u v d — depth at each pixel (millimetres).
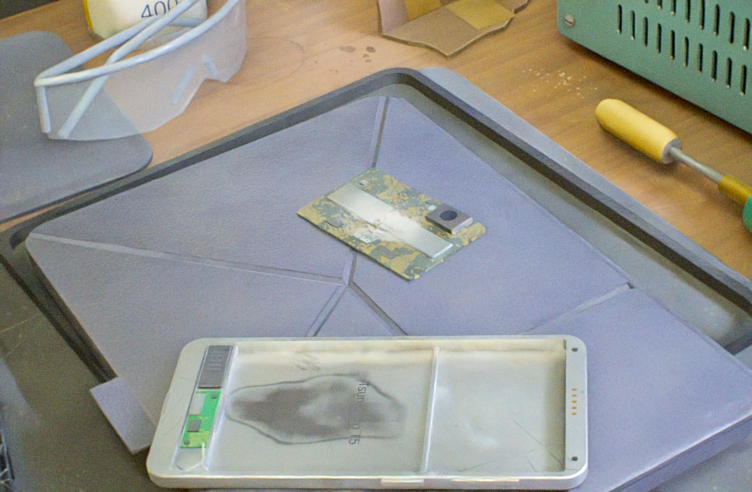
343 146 662
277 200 633
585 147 691
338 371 540
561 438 503
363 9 817
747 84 662
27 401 578
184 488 534
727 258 618
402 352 545
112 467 545
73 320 589
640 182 666
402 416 518
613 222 634
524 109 722
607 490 487
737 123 678
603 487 487
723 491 511
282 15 819
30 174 707
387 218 611
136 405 538
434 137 662
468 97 729
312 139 669
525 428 508
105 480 540
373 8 817
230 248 608
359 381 535
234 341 551
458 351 543
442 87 720
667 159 659
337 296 580
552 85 737
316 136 671
